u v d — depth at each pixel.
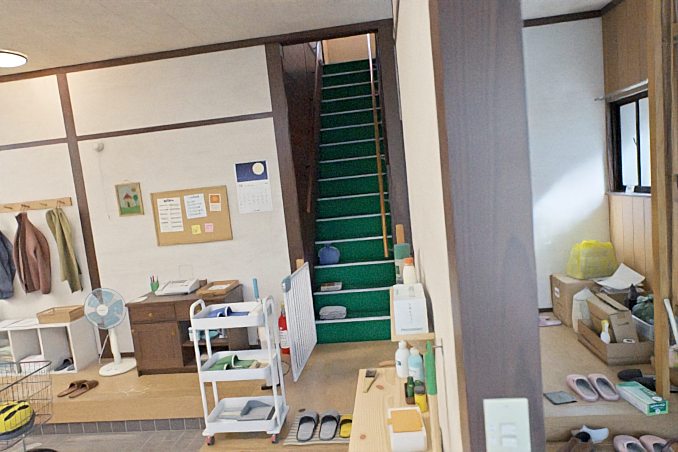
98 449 2.957
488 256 0.689
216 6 2.832
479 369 0.712
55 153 3.795
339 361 3.362
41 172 3.831
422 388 1.526
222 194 3.663
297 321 3.197
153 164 3.709
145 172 3.725
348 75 5.942
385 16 3.307
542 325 3.636
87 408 3.132
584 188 3.830
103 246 3.848
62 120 3.753
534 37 3.732
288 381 3.103
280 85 3.511
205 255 3.753
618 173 3.720
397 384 1.751
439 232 0.919
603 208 3.832
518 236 0.681
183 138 3.653
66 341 3.965
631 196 3.376
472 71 0.660
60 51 3.340
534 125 3.815
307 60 4.841
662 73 2.252
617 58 3.480
